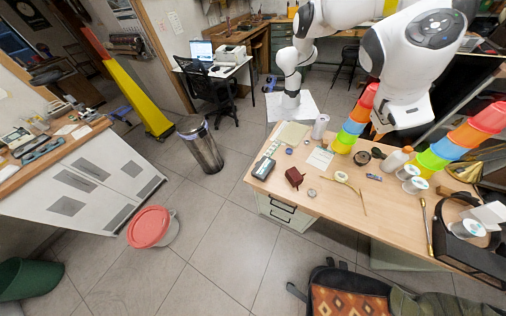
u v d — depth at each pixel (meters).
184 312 0.959
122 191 1.220
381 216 0.553
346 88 2.539
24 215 0.769
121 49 1.657
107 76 3.926
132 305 1.000
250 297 0.980
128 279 1.099
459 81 0.818
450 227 0.499
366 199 0.599
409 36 0.220
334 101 2.326
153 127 1.937
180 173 1.707
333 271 0.677
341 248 1.107
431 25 0.209
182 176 1.678
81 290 1.074
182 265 1.131
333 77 2.839
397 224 0.530
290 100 1.055
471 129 0.449
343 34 2.034
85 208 1.020
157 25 1.567
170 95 2.204
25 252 1.177
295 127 0.902
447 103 0.912
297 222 0.994
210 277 1.069
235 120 2.054
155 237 1.030
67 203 0.924
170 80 1.931
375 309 0.564
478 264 0.400
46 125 0.975
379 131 0.425
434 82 0.872
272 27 2.525
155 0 1.477
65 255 1.243
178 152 1.930
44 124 0.963
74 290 1.077
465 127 0.463
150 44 1.605
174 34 1.757
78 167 0.924
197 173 1.684
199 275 1.082
